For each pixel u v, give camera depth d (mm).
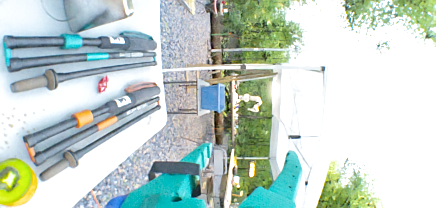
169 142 2155
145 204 54
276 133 4959
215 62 5056
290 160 98
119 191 1113
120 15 174
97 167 246
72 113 202
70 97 198
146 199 57
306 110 3777
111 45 259
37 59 128
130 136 356
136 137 379
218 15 4678
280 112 4757
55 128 156
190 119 3038
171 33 2161
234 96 4183
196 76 3479
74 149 201
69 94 196
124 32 310
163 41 1950
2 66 94
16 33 105
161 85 517
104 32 261
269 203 53
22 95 122
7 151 99
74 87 206
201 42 3813
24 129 123
